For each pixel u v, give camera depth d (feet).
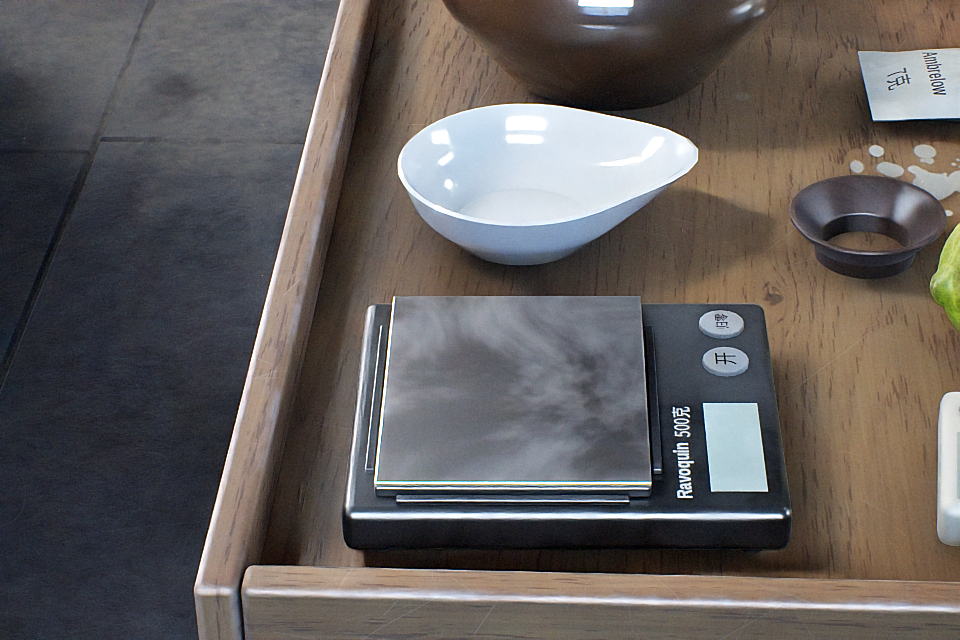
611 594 2.202
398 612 2.220
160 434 6.615
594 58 3.011
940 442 2.432
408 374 2.496
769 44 3.313
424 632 2.232
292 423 2.573
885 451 2.511
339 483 2.481
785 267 2.822
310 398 2.612
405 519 2.337
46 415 6.701
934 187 2.973
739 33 3.058
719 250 2.856
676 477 2.371
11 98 8.318
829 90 3.195
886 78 3.158
